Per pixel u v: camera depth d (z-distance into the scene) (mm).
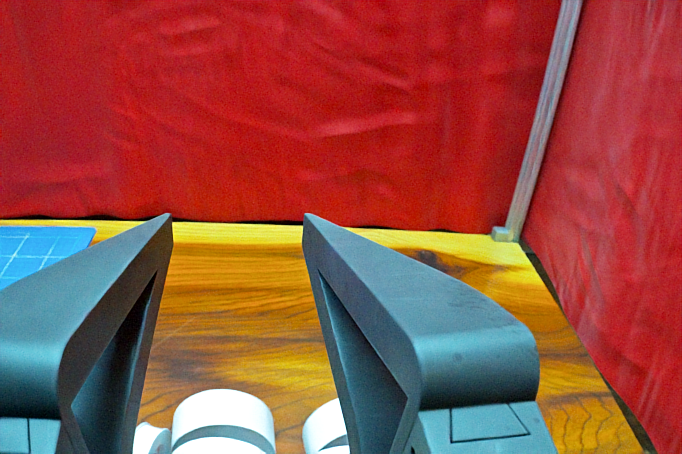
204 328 594
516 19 652
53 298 81
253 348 578
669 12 468
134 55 639
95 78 649
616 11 574
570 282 688
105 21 602
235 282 670
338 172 761
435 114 722
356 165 756
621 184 572
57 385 66
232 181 753
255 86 684
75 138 692
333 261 117
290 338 598
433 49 670
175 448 399
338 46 657
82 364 76
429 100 710
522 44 676
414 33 660
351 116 714
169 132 707
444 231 1044
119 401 104
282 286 674
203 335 585
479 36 672
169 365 542
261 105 701
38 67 621
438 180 787
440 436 75
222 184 752
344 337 122
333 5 627
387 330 88
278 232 778
